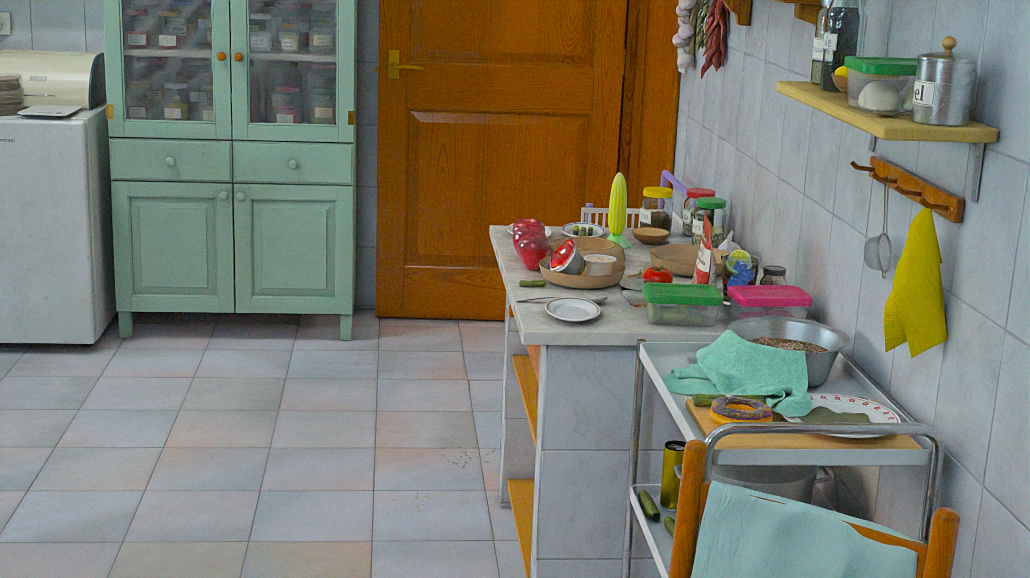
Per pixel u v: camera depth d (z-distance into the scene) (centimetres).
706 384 243.0
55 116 462.5
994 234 201.7
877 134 200.5
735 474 247.5
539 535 282.5
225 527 352.4
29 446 399.7
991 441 201.7
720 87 370.2
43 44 513.1
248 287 499.1
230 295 499.3
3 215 466.7
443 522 360.4
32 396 440.2
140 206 487.8
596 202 530.7
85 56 493.7
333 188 492.0
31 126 459.3
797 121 299.8
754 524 196.7
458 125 520.7
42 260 472.1
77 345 492.9
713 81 378.3
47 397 439.8
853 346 262.1
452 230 531.9
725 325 277.1
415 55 513.5
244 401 443.4
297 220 494.1
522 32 512.1
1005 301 197.8
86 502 363.8
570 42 513.8
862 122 207.0
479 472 394.1
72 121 461.2
